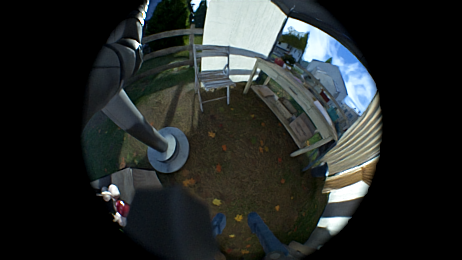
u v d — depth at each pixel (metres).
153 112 0.941
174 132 0.849
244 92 1.551
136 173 0.148
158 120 0.906
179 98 1.182
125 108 0.192
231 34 0.776
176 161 0.702
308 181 0.879
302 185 0.834
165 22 0.956
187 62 1.678
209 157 0.854
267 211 0.614
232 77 1.568
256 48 1.139
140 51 0.065
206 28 0.580
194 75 1.619
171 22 1.109
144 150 0.667
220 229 0.073
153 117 0.909
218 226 0.077
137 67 0.078
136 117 0.277
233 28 0.694
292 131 1.088
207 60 1.020
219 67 1.225
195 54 0.645
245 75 1.675
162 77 1.417
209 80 0.834
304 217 0.510
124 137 0.609
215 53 0.750
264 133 1.186
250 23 0.656
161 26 1.013
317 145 0.670
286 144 1.177
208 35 0.681
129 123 0.234
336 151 0.719
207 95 1.329
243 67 1.453
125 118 0.204
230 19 0.548
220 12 0.425
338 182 0.507
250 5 0.365
